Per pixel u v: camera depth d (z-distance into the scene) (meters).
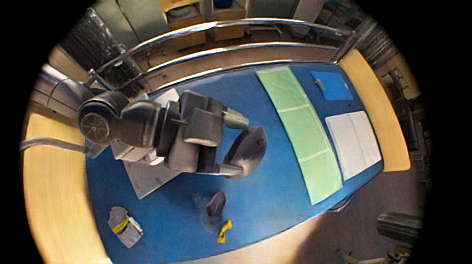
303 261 1.144
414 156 1.331
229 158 0.184
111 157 0.544
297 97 0.575
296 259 1.150
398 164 0.475
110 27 0.886
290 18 1.460
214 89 0.591
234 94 0.585
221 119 0.129
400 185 1.251
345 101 0.599
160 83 1.402
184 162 0.129
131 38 1.206
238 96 0.583
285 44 0.513
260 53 1.478
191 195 0.527
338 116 0.579
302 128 0.553
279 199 0.527
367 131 0.568
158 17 1.083
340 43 1.627
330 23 1.147
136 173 0.515
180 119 0.126
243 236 0.507
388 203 1.215
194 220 0.515
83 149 0.305
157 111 0.112
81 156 0.560
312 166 0.531
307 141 0.546
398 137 0.445
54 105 0.057
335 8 0.883
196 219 0.515
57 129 0.397
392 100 1.486
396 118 0.427
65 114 0.068
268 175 0.537
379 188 1.249
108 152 0.546
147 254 0.484
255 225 0.512
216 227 0.511
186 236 0.505
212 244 0.502
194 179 0.534
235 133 0.558
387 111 0.475
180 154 0.126
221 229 0.489
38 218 0.222
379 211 1.203
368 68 0.484
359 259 1.114
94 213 0.502
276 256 1.160
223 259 1.157
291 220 0.517
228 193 0.526
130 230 0.463
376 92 0.505
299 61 0.662
